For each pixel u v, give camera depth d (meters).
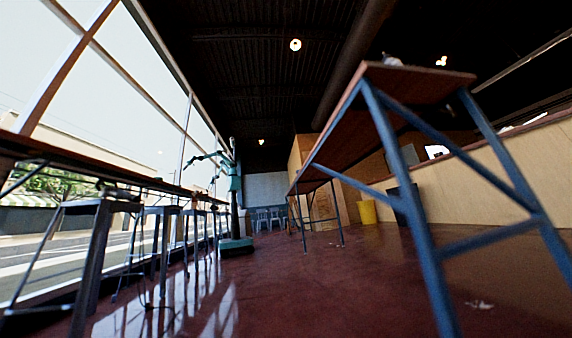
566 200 1.012
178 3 2.040
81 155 0.746
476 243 0.328
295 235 3.528
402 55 3.347
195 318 0.728
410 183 0.366
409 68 0.474
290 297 0.883
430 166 2.209
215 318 0.724
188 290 1.064
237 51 2.952
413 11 2.443
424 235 0.322
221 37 2.319
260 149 7.821
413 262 1.059
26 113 0.711
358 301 0.740
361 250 1.614
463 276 0.748
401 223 2.431
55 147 0.633
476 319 0.478
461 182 1.788
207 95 3.757
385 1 1.636
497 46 3.176
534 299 0.494
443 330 0.269
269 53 3.098
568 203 1.003
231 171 2.419
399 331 0.506
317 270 1.265
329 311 0.699
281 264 1.553
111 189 0.859
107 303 0.884
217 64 3.189
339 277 1.063
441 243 1.308
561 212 1.037
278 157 7.763
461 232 1.486
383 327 0.541
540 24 2.689
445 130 5.667
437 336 0.452
